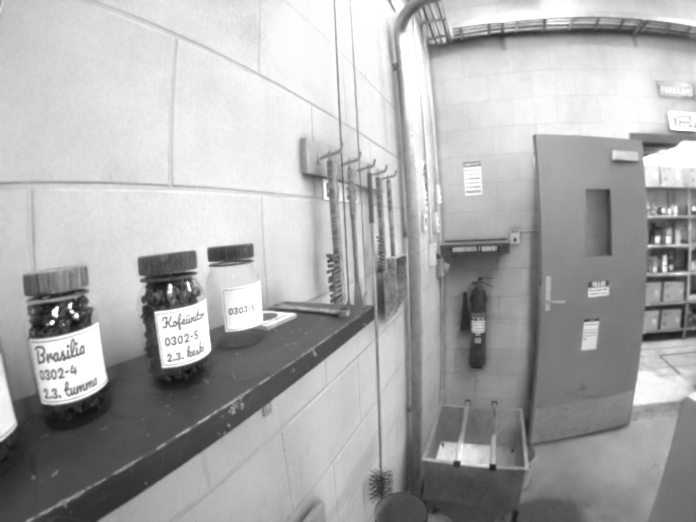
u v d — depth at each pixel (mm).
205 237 449
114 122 301
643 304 1827
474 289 2468
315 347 367
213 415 221
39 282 158
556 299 2000
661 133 1694
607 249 2030
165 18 351
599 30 1834
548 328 2027
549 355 2037
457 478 1216
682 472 731
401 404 1432
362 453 992
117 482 139
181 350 254
